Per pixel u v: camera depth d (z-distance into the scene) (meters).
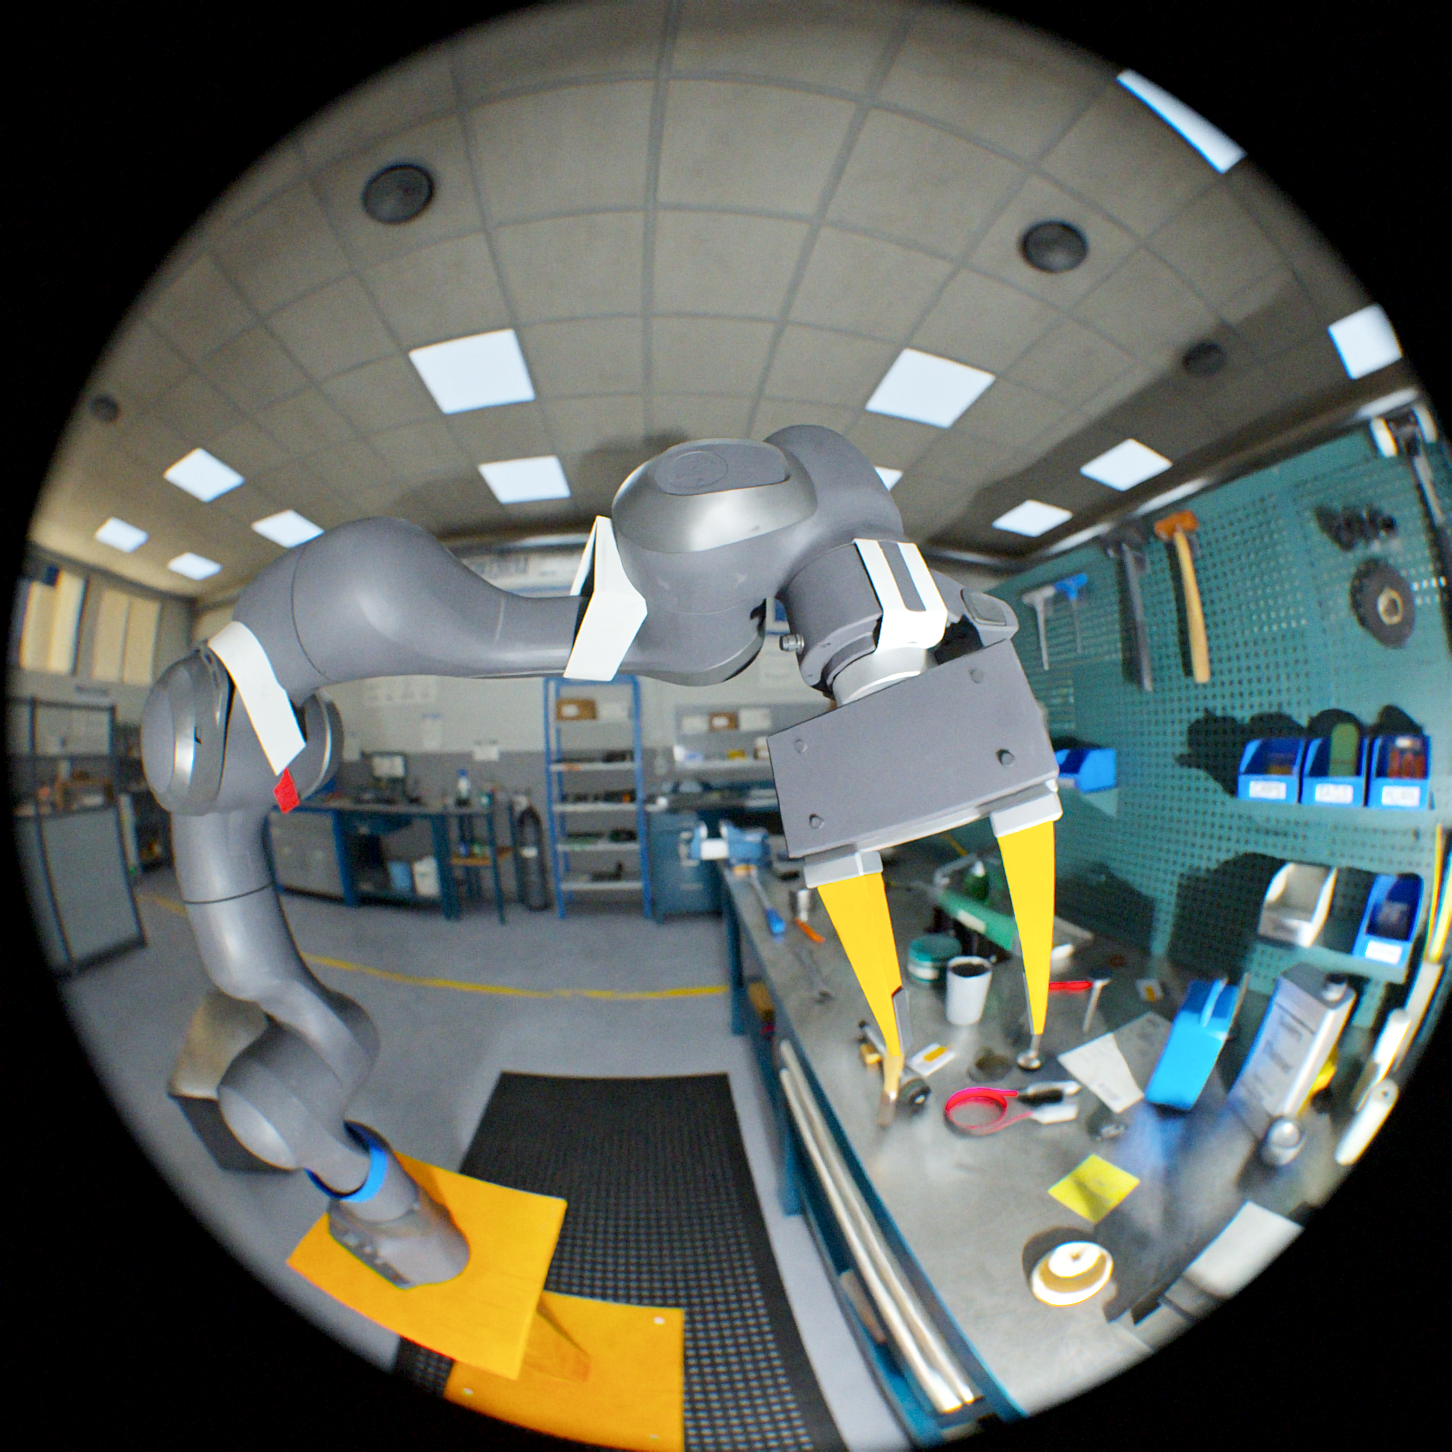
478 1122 1.054
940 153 0.611
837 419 2.431
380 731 3.381
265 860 0.241
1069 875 0.915
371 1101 0.941
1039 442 2.388
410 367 1.437
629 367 1.880
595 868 3.700
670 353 1.811
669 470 0.230
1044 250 0.923
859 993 0.750
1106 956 0.684
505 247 0.956
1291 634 0.383
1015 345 1.570
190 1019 0.671
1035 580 1.020
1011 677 0.191
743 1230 0.749
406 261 0.816
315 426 1.510
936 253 1.117
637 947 2.819
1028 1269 0.142
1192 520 0.517
